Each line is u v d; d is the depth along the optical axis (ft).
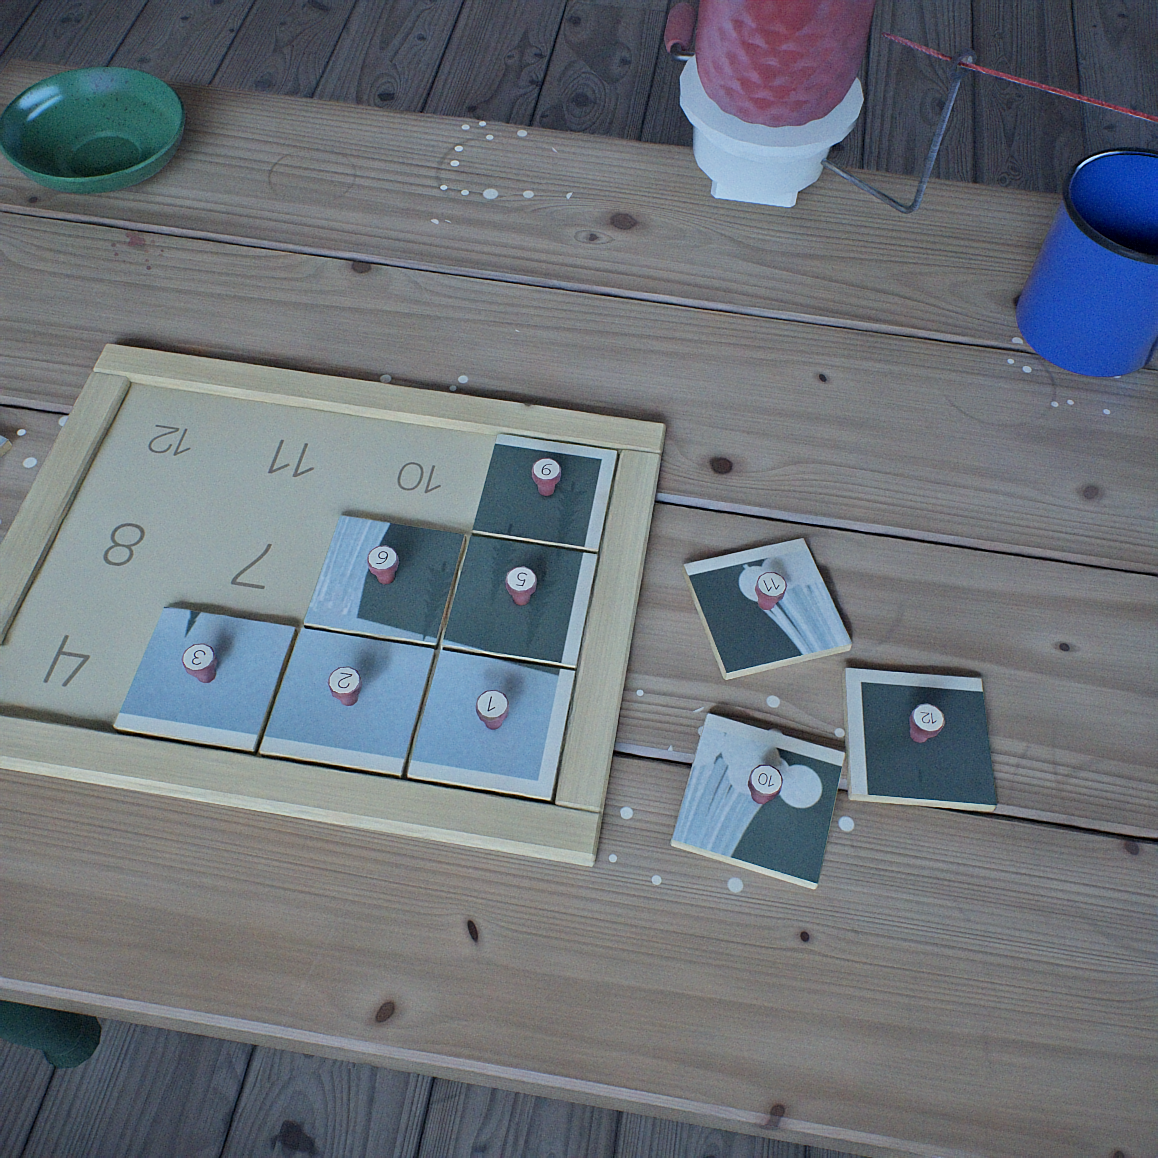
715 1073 1.465
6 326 2.108
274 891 1.572
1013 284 2.238
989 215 2.342
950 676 1.753
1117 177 2.059
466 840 1.594
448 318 2.150
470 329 2.137
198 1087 2.965
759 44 2.015
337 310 2.153
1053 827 1.655
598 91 5.195
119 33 5.321
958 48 5.438
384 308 2.159
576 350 2.116
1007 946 1.560
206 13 5.423
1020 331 2.157
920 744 1.692
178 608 1.787
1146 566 1.899
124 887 1.570
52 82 2.333
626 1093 1.453
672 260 2.249
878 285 2.227
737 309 2.190
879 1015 1.508
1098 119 5.181
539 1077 1.460
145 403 2.003
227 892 1.570
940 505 1.950
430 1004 1.499
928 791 1.653
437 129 2.440
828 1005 1.512
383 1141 2.910
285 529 1.871
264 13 5.436
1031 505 1.956
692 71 2.253
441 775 1.631
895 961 1.545
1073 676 1.783
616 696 1.702
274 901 1.565
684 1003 1.509
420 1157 2.893
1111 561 1.902
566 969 1.527
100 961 1.517
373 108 2.471
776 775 1.603
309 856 1.599
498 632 1.757
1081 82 5.322
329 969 1.519
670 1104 1.450
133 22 5.369
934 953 1.552
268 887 1.575
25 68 2.508
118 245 2.228
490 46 5.351
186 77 5.165
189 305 2.149
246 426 1.982
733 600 1.815
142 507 1.886
